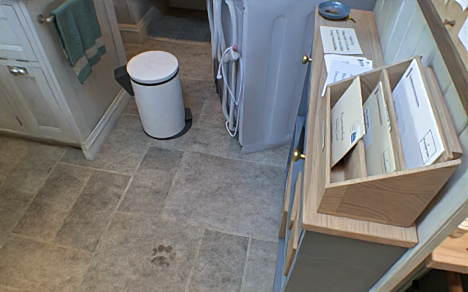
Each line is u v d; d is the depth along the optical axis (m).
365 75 0.648
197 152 1.851
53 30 1.354
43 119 1.661
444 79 0.532
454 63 0.462
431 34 0.605
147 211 1.591
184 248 1.468
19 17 1.210
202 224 1.549
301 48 1.422
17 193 1.643
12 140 1.889
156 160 1.806
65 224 1.535
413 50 0.688
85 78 1.517
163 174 1.742
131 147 1.867
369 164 0.568
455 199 0.448
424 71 0.558
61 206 1.600
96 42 1.586
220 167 1.780
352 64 0.857
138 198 1.640
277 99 1.603
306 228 0.566
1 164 1.767
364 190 0.499
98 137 1.816
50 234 1.498
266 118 1.683
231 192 1.672
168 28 2.777
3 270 1.377
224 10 1.526
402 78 0.618
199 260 1.432
